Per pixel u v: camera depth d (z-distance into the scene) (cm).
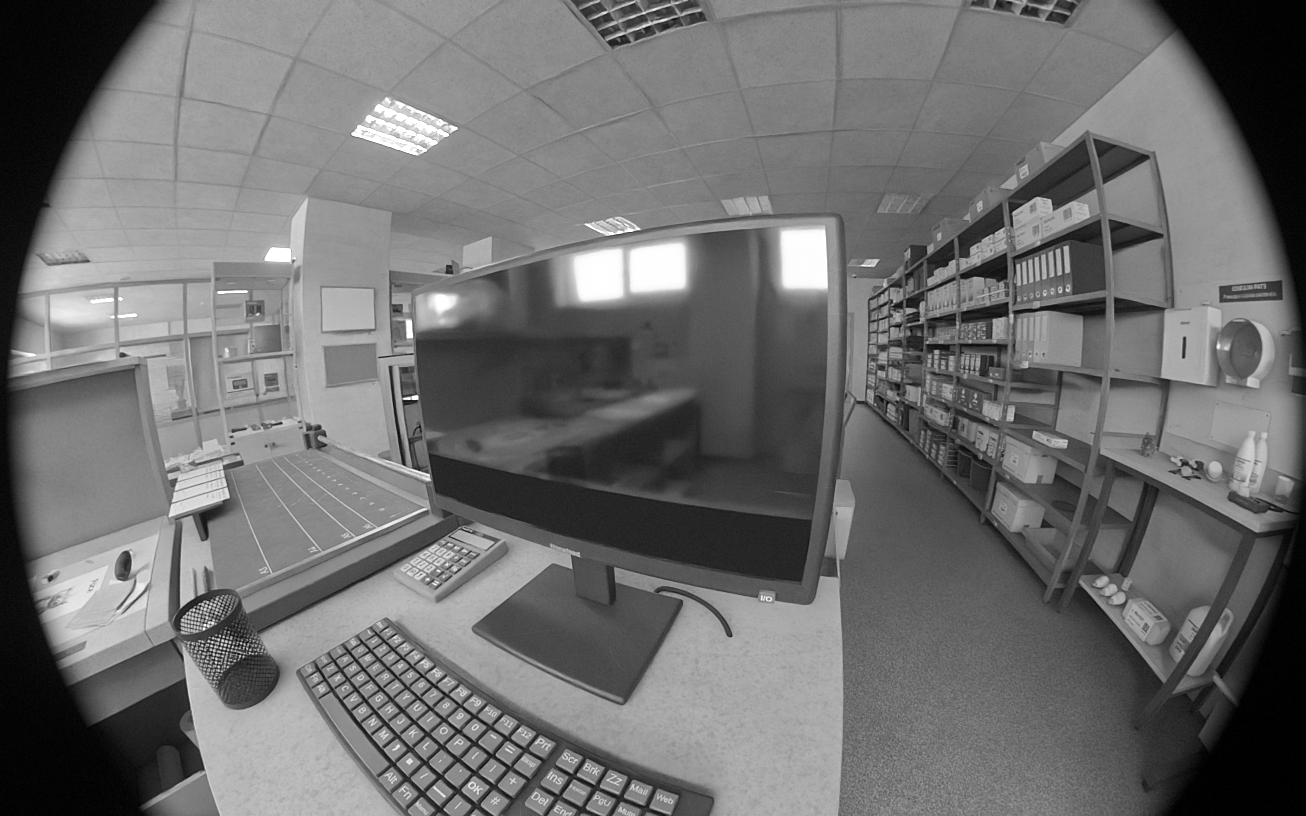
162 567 27.8
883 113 160.5
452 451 38.4
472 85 140.4
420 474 59.4
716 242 22.5
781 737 21.2
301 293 218.3
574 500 31.7
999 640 100.2
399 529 47.8
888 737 77.0
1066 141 103.6
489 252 428.1
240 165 118.3
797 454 23.1
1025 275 148.7
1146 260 70.7
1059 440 127.6
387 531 46.3
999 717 66.8
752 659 30.3
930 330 437.0
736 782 17.7
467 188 274.4
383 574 40.8
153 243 124.6
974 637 107.4
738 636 33.8
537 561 48.6
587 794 15.8
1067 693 59.9
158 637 16.8
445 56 111.6
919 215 314.0
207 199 127.5
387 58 98.6
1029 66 73.1
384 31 81.1
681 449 26.5
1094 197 97.1
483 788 15.0
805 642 31.7
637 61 140.0
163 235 126.3
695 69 146.7
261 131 102.1
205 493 41.8
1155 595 57.4
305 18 52.4
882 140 192.1
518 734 20.1
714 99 175.0
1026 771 43.3
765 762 19.1
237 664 17.5
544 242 480.0
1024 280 150.7
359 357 280.1
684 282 24.0
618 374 27.4
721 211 381.1
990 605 122.6
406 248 406.7
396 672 23.6
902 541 198.1
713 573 27.5
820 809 14.4
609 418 28.5
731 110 186.0
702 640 33.6
